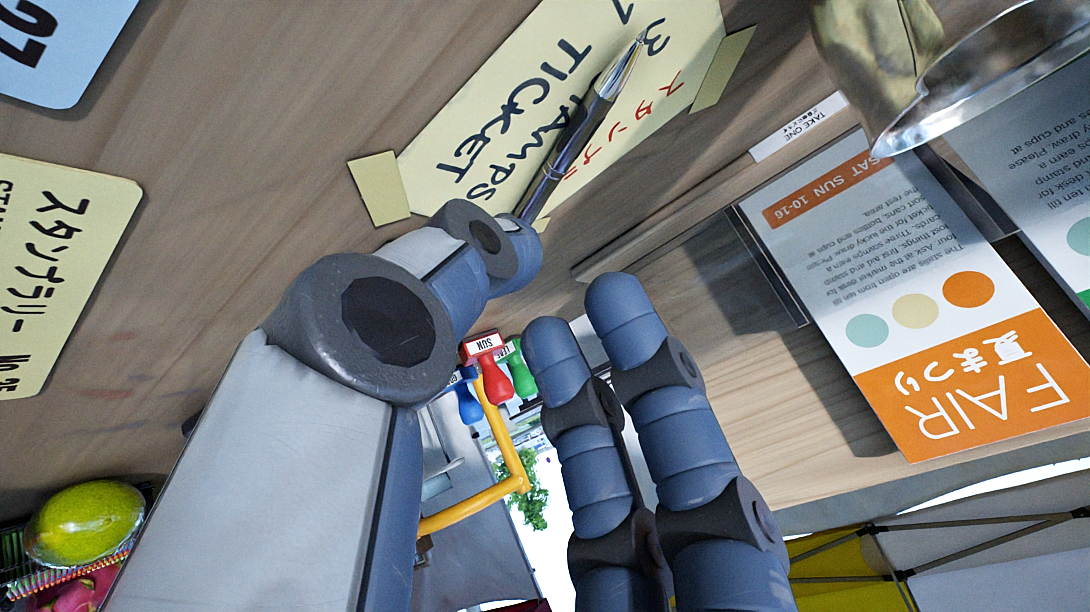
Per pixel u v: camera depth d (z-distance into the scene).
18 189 0.099
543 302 0.389
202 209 0.129
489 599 3.421
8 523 0.322
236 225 0.141
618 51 0.141
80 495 0.287
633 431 2.846
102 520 0.287
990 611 1.822
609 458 0.096
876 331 0.277
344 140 0.128
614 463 0.096
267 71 0.100
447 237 0.069
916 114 0.147
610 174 0.218
